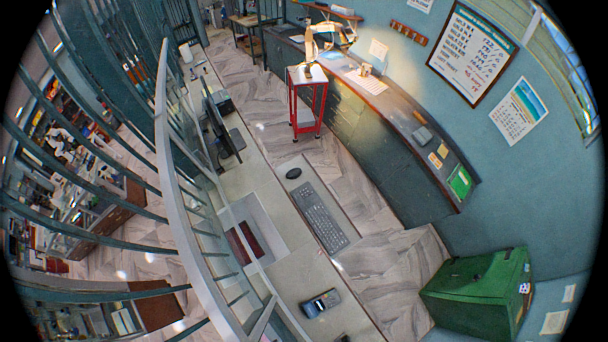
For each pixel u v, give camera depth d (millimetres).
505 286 486
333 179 2014
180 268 1534
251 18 2389
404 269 1591
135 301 803
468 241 1282
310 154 2141
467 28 477
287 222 821
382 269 1604
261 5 2307
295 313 648
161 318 954
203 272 261
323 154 2146
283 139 2225
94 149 146
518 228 651
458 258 1361
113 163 193
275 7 2061
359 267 1621
